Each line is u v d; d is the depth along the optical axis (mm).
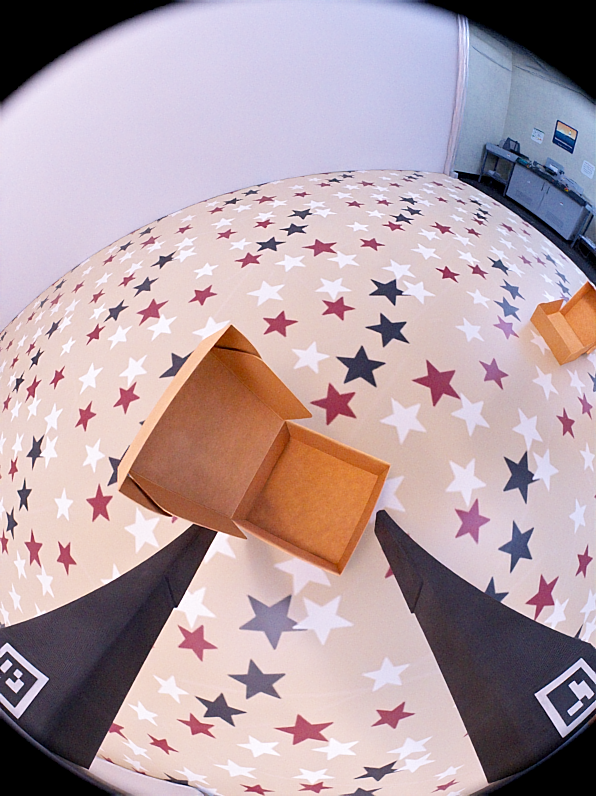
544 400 173
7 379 242
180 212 366
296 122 284
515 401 176
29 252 251
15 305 306
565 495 137
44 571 135
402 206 321
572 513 130
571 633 78
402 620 122
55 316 281
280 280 245
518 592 115
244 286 246
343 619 127
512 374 186
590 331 181
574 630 79
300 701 100
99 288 287
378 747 69
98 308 265
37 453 186
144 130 199
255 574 142
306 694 102
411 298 226
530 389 179
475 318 214
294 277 246
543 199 1753
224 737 79
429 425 174
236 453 127
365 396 187
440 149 374
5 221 162
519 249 278
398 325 212
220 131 261
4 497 165
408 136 340
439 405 180
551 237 1916
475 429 170
